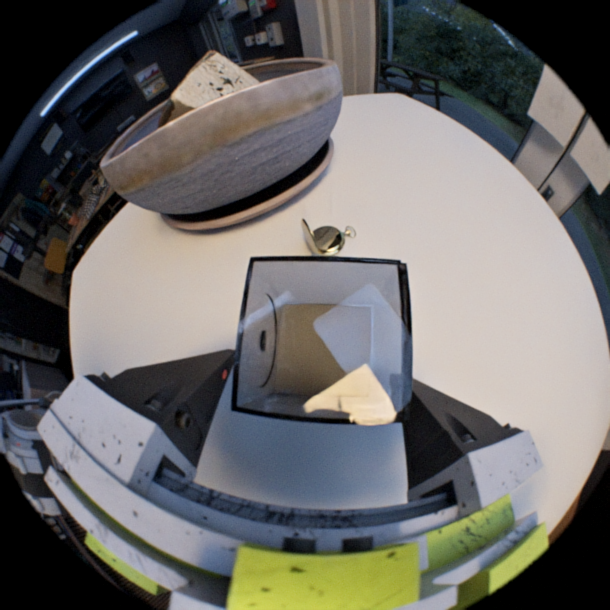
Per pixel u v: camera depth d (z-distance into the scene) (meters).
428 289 0.167
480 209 0.189
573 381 0.097
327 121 0.126
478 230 0.180
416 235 0.184
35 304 0.758
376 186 0.207
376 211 0.196
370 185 0.208
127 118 1.223
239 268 0.191
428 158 0.221
